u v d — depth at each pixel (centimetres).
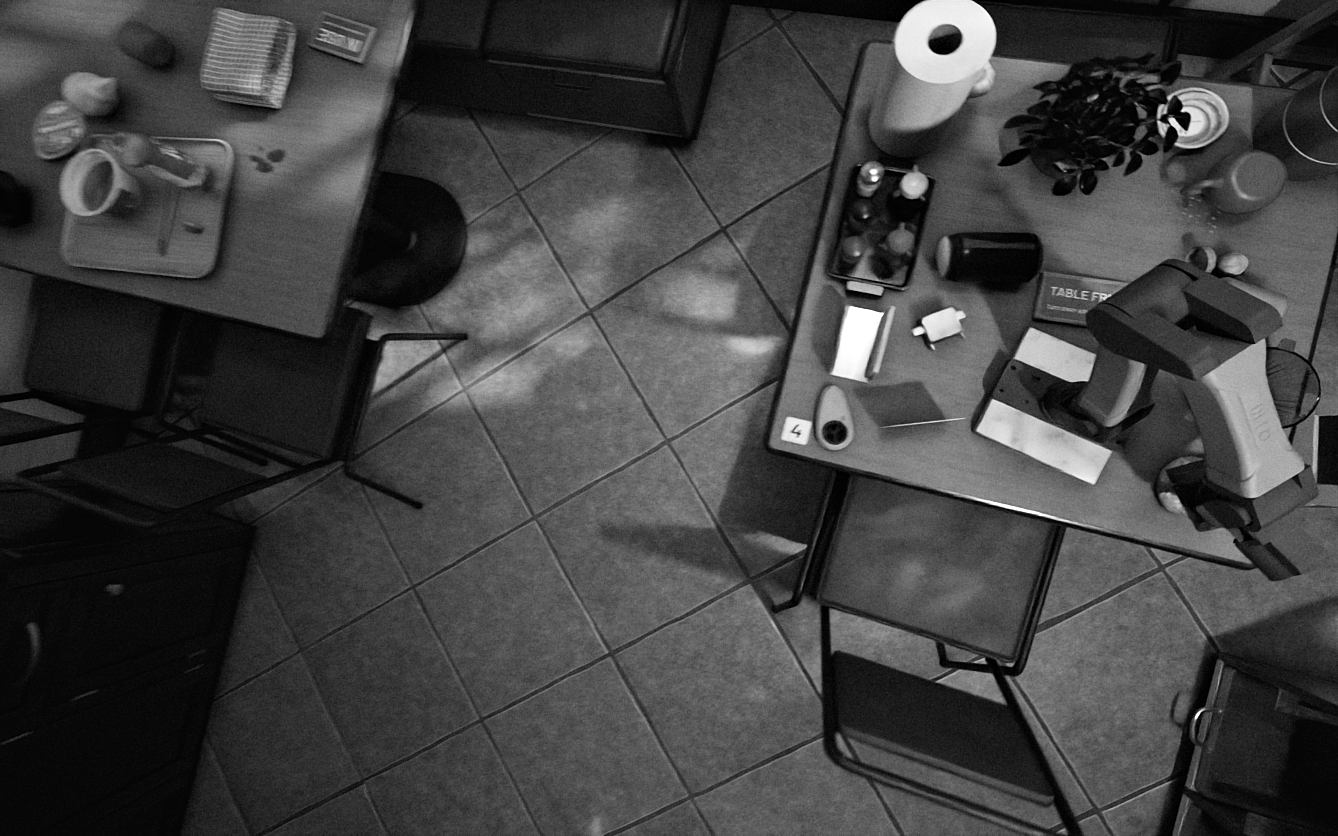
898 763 168.3
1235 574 155.8
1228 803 142.9
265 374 158.5
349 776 198.8
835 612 173.6
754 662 177.0
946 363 104.4
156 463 137.4
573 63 151.3
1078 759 160.2
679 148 189.3
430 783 193.5
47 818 157.5
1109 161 101.2
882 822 168.3
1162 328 61.8
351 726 199.6
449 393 199.2
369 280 204.1
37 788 153.2
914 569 126.9
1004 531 123.7
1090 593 161.8
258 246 131.4
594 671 185.6
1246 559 94.5
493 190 200.2
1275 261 95.9
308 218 129.4
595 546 187.6
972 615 124.3
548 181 196.8
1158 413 97.9
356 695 199.8
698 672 179.8
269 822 203.4
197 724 198.6
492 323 197.7
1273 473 65.1
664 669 181.7
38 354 172.8
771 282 181.9
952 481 103.2
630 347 188.8
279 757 203.9
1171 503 94.7
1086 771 159.7
